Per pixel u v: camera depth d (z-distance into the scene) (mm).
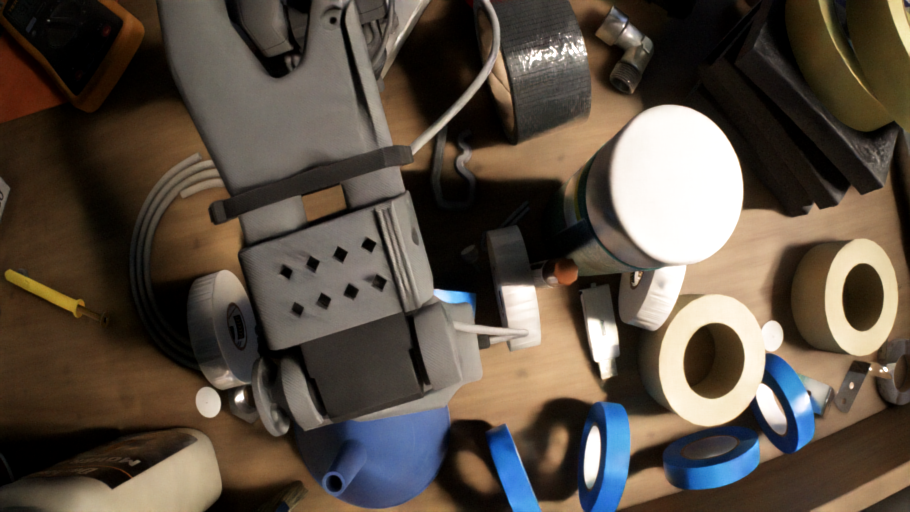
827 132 294
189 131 400
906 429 334
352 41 148
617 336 382
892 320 344
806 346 391
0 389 395
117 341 395
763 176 387
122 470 276
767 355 358
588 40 400
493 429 358
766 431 374
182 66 145
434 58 400
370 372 158
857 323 367
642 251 211
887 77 238
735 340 354
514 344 338
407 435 350
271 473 391
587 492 351
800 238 394
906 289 392
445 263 396
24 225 399
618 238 222
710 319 345
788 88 292
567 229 298
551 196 396
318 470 367
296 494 369
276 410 168
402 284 150
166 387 394
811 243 394
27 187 400
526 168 397
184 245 397
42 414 394
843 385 389
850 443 356
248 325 379
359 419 235
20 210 400
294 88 149
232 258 397
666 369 344
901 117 247
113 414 394
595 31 400
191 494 335
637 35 378
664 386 344
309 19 147
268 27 239
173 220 398
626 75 378
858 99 262
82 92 364
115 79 385
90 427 393
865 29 242
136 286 392
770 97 310
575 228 279
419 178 398
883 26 228
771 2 297
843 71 258
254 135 150
